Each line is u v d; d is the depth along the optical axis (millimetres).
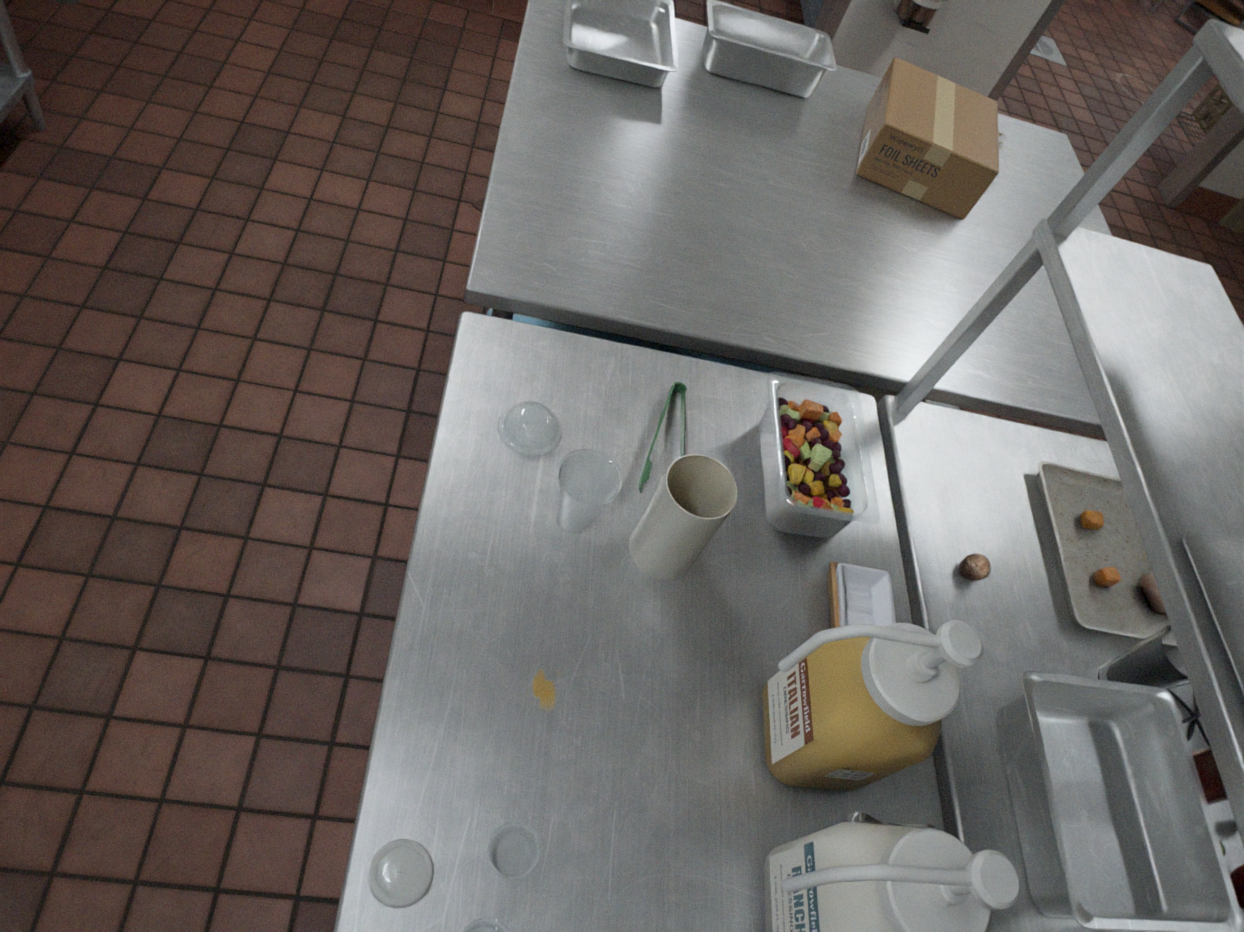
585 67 1789
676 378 1381
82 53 2725
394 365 2358
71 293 2210
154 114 2654
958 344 1322
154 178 2508
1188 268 1173
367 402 2267
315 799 1706
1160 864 1107
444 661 1025
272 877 1610
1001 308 1250
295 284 2423
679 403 1353
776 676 1059
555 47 1831
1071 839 1107
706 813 1006
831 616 1189
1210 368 1048
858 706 890
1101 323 1036
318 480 2101
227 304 2322
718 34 1845
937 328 1635
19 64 2300
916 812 1075
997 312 1258
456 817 932
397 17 3289
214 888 1576
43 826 1553
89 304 2207
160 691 1739
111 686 1719
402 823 914
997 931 1016
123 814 1600
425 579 1077
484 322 1340
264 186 2606
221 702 1760
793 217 1711
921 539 1329
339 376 2288
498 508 1162
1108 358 999
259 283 2391
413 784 939
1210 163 3909
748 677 1119
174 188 2504
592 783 991
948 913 746
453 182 2836
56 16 2793
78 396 2054
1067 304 1064
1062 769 1163
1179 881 1075
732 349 1472
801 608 1200
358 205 2665
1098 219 2046
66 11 2821
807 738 942
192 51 2868
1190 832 1075
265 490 2050
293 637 1874
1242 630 797
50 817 1564
